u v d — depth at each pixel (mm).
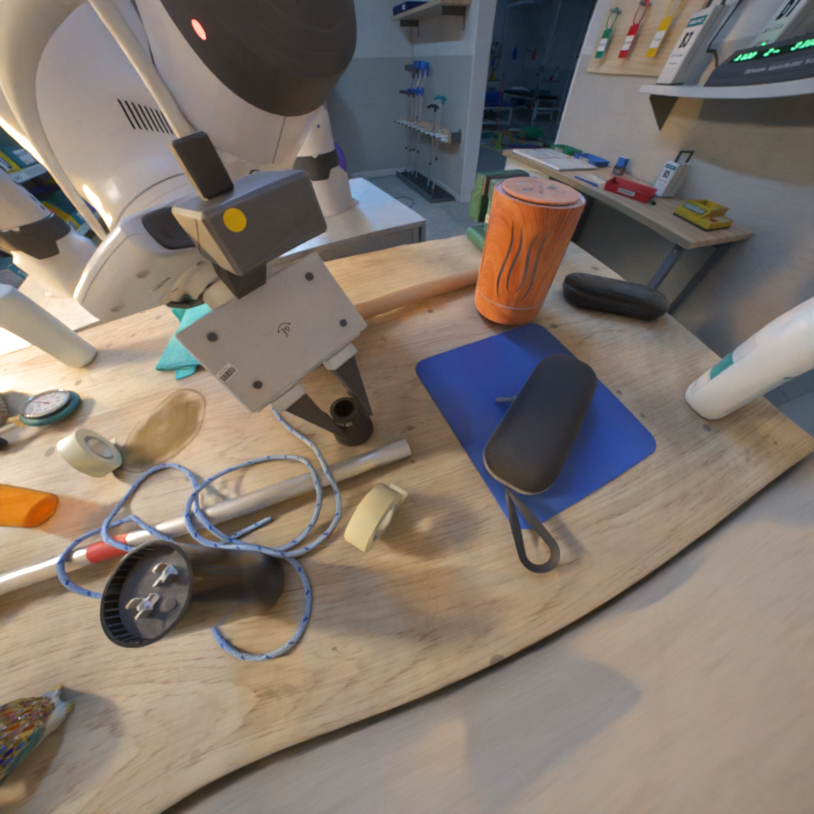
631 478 254
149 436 289
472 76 1892
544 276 297
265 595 182
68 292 516
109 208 129
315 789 125
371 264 471
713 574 170
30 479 259
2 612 193
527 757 100
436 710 165
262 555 205
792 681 86
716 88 742
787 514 190
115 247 103
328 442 284
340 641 190
